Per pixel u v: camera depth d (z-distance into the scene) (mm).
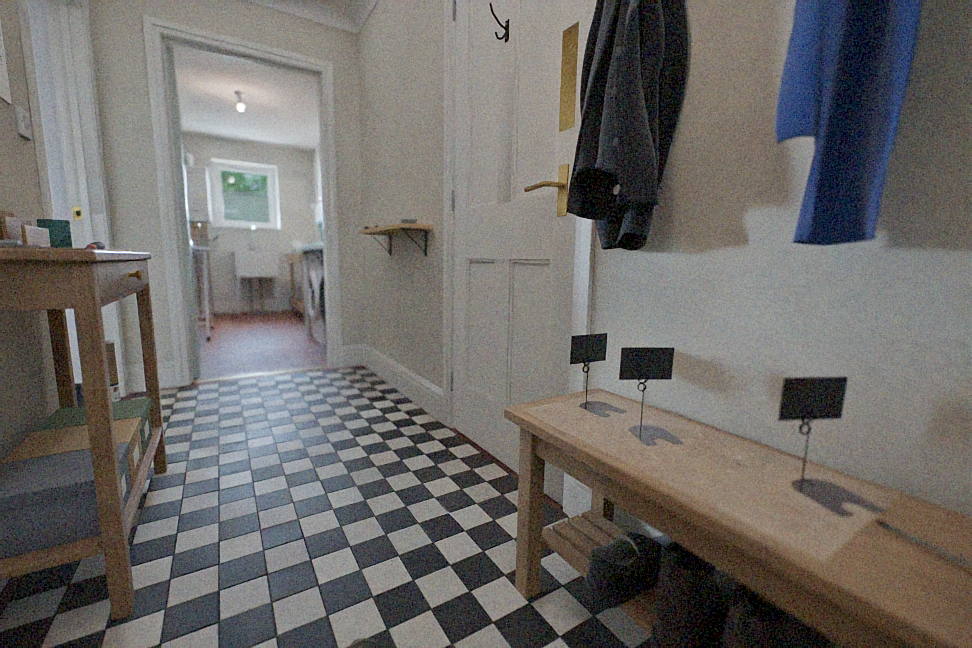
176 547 1149
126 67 2260
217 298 5921
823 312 737
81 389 2379
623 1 893
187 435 1868
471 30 1657
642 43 916
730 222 861
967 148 585
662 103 954
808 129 627
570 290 1267
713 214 889
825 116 629
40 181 1426
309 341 4019
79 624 904
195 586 1014
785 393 652
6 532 841
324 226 2942
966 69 581
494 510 1345
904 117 636
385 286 2687
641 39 919
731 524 557
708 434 849
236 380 2712
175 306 2497
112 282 966
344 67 2831
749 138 821
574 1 1182
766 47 786
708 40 876
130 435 1123
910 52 559
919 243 631
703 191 904
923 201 624
